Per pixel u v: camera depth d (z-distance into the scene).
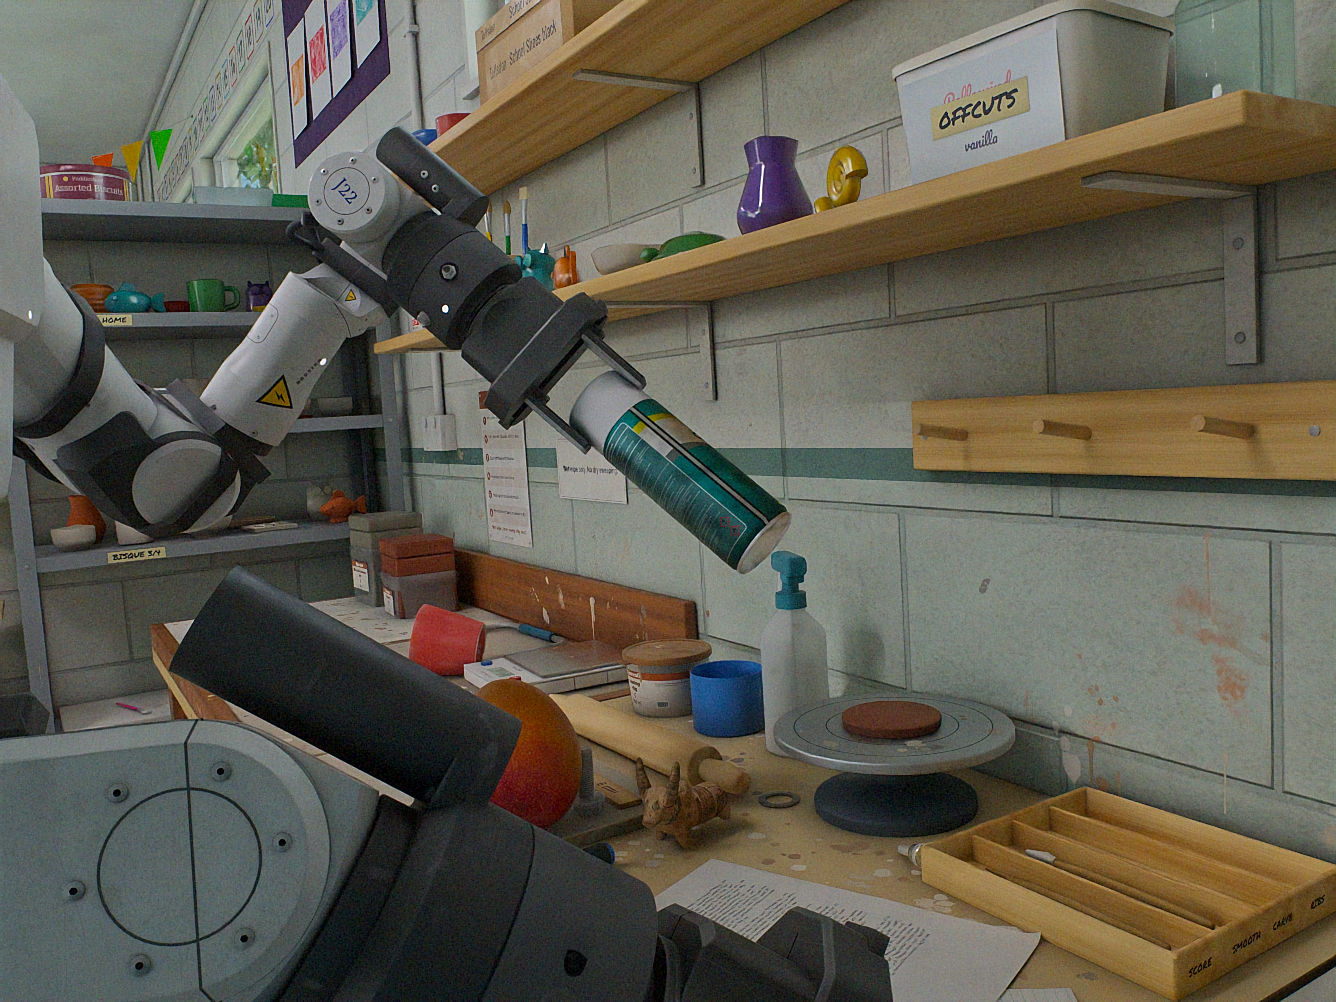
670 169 1.459
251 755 0.248
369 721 0.296
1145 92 0.768
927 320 1.079
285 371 0.853
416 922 0.265
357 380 2.766
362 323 0.892
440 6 2.120
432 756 0.300
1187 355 0.843
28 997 0.224
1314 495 0.769
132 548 2.232
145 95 5.485
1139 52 0.759
